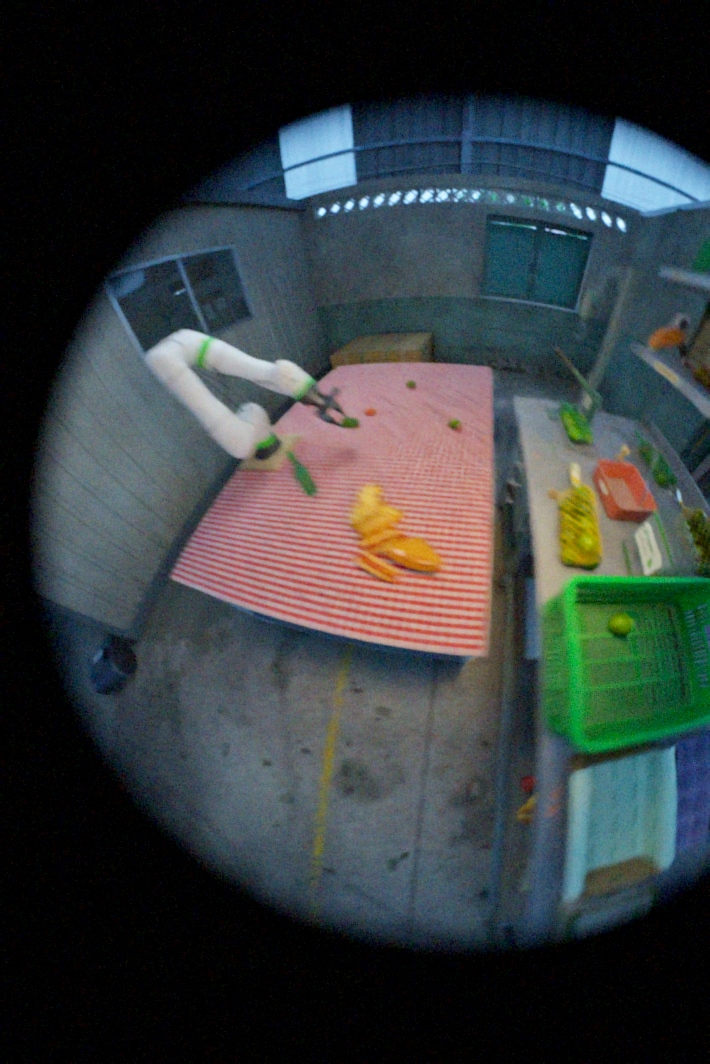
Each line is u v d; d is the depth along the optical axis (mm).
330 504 833
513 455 1271
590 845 225
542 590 558
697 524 609
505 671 999
